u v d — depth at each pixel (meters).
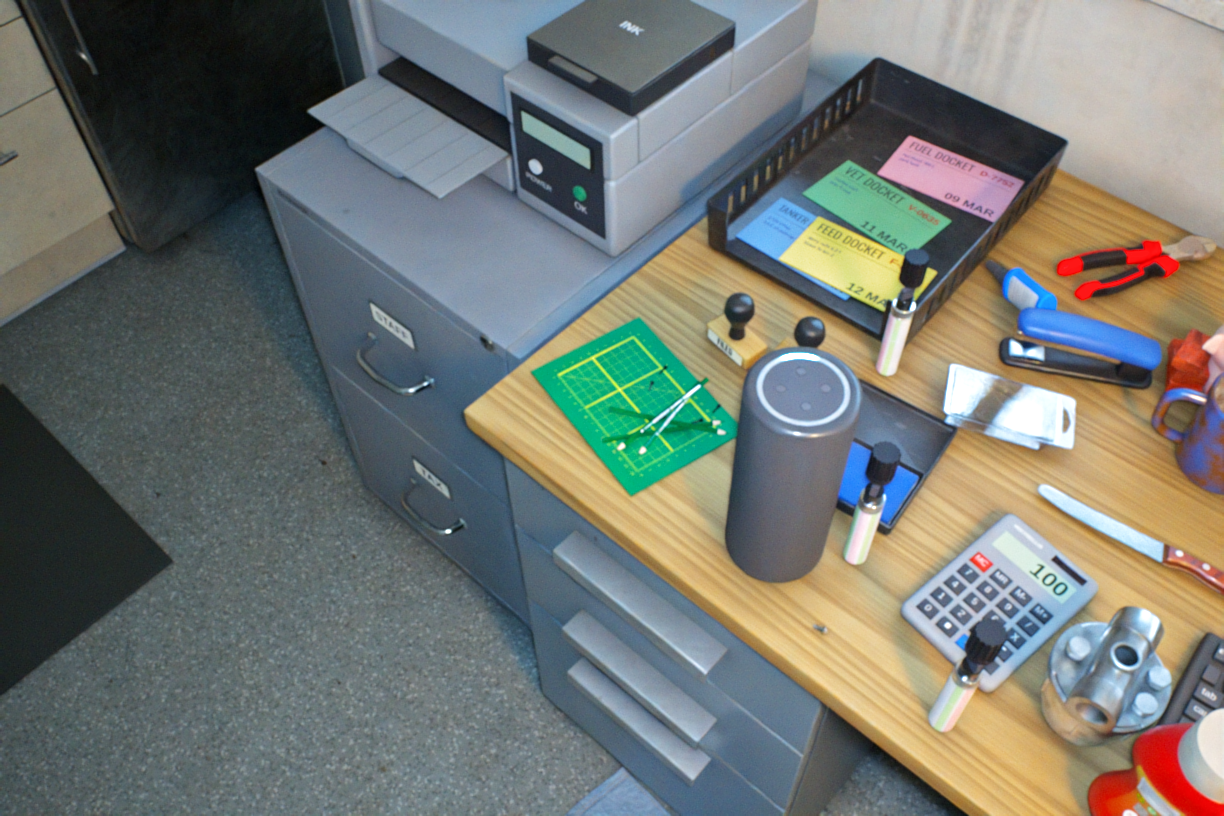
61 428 1.999
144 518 1.876
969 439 1.044
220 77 2.119
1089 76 1.210
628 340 1.124
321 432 1.986
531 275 1.229
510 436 1.053
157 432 1.990
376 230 1.277
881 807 1.559
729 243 1.208
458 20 1.229
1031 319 1.060
